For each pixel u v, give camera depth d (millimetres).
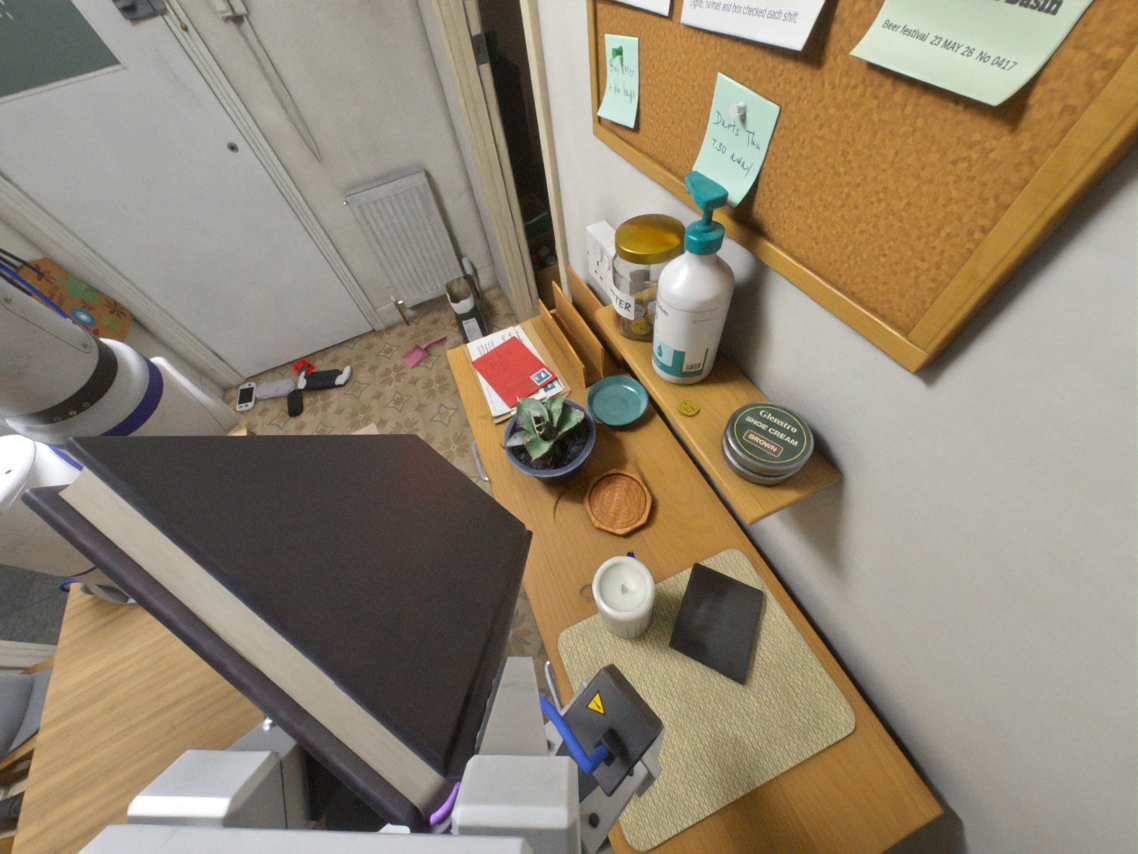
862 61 228
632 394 736
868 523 375
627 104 450
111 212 1540
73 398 488
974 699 340
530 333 875
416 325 2310
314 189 1733
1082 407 206
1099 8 150
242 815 67
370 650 88
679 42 349
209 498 94
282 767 78
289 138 1582
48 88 1276
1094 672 247
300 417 2024
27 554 553
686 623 510
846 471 376
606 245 618
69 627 689
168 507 83
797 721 450
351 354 2247
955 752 385
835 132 256
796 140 283
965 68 186
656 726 216
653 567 569
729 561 555
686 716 466
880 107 228
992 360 234
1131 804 257
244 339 2085
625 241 431
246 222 1726
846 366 330
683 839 413
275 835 57
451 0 1125
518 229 1706
